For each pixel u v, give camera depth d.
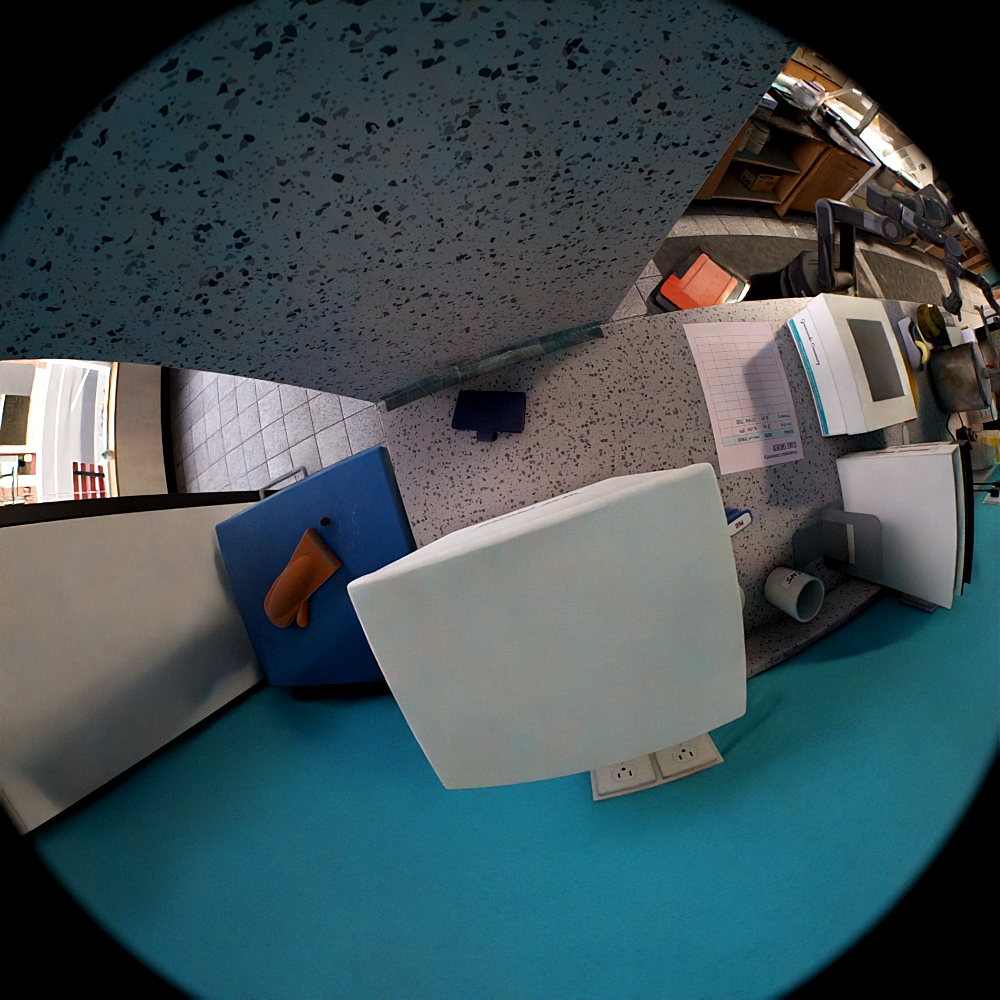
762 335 0.429
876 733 0.144
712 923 0.084
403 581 0.246
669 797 0.269
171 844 0.194
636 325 0.478
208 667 0.780
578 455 0.515
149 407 1.643
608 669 0.224
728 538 0.202
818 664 0.323
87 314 0.064
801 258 0.831
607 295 0.362
